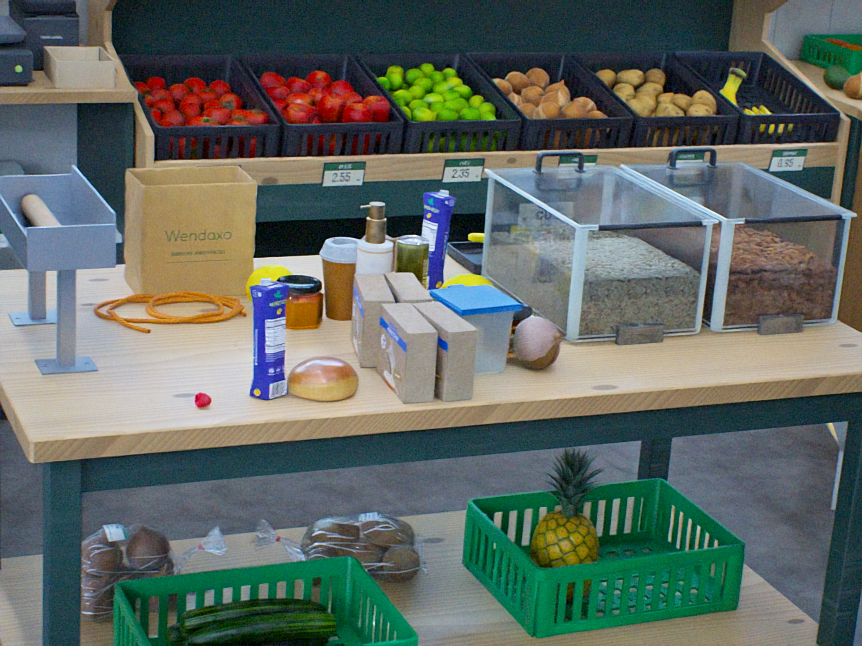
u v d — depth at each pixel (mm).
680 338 2997
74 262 2608
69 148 5077
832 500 4494
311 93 4915
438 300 2758
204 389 2637
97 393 2594
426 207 3125
